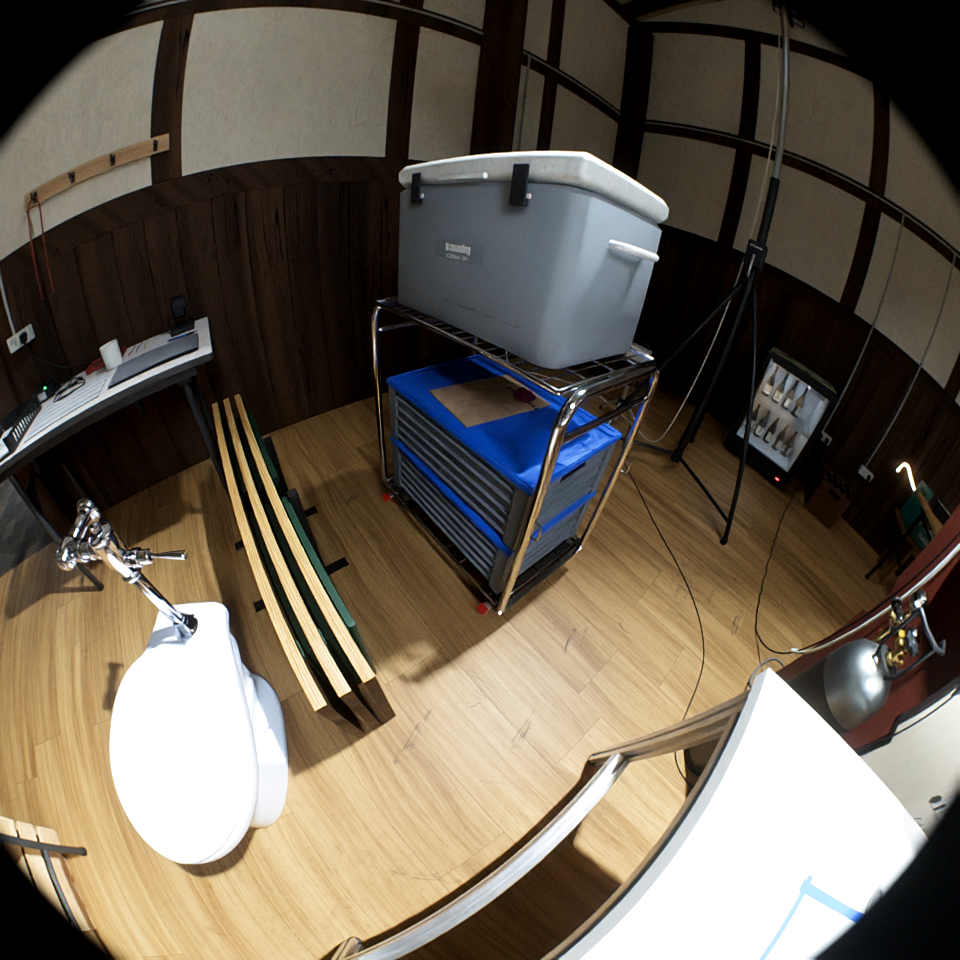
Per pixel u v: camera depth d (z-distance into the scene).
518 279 0.527
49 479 0.838
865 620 0.533
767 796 0.199
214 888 0.341
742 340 2.036
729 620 1.130
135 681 0.453
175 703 0.454
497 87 1.016
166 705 0.444
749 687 0.903
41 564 0.879
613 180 0.370
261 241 1.146
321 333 1.655
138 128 0.401
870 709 0.253
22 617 0.647
